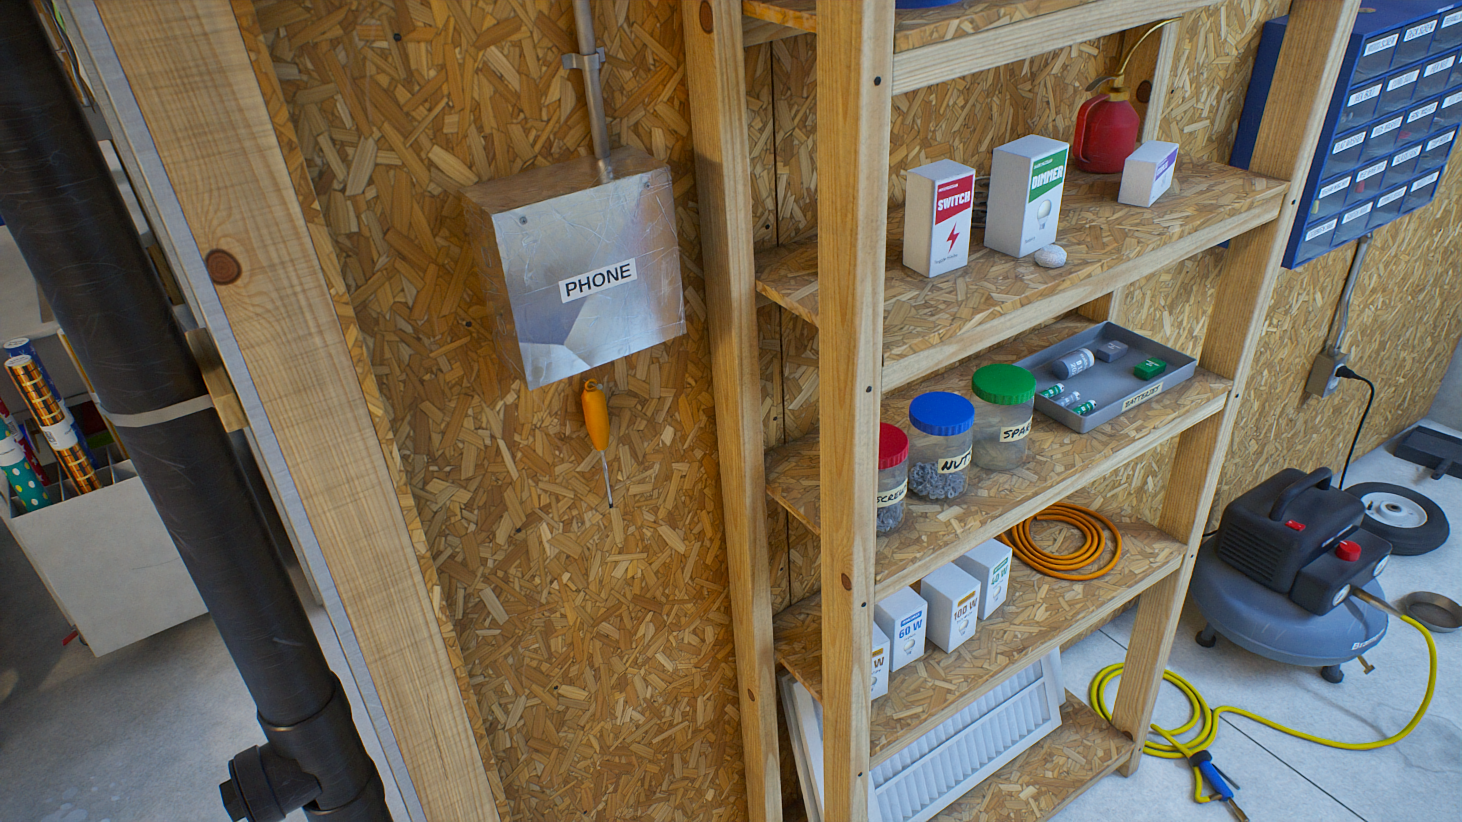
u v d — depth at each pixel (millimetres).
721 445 1338
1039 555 1671
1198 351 2028
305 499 986
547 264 974
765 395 1365
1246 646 2179
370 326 995
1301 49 1249
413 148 940
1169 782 2040
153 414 932
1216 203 1272
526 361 1010
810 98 1179
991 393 1279
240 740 2282
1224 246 1830
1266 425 2394
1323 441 2651
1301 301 2191
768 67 1126
